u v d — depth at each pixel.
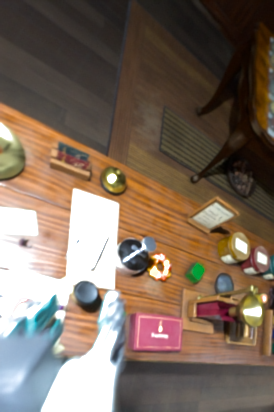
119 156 1.721
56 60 1.490
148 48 1.899
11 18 1.348
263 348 1.118
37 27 1.429
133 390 1.731
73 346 0.647
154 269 0.773
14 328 0.150
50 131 0.627
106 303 0.204
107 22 1.702
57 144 0.637
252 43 1.498
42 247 0.611
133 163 1.785
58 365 0.107
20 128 0.587
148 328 0.710
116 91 1.723
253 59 1.473
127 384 1.707
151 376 1.820
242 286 1.056
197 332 0.898
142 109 1.846
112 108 1.706
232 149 1.645
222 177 2.342
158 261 0.791
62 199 0.642
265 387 2.633
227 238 0.938
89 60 1.617
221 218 0.850
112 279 0.716
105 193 0.712
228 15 2.264
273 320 1.115
